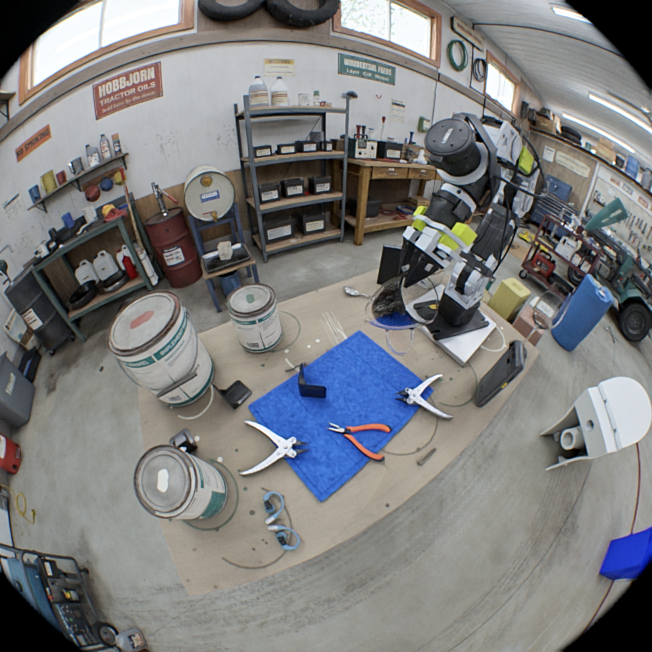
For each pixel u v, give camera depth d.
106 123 0.877
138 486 0.208
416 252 0.294
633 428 0.374
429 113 2.128
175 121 1.227
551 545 0.461
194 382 0.410
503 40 0.994
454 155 0.184
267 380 0.476
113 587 0.327
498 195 0.376
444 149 0.189
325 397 0.439
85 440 0.887
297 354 0.524
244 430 0.399
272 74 1.278
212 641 0.284
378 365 0.498
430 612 0.419
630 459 0.528
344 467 0.352
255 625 0.403
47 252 0.886
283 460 0.363
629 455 0.556
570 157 2.404
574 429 0.712
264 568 0.229
